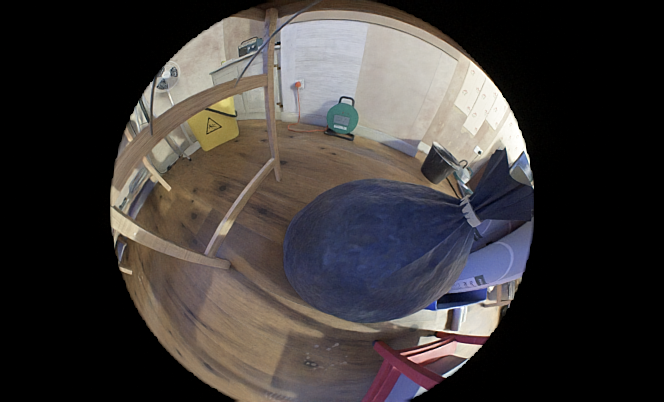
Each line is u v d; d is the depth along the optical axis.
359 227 0.134
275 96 0.870
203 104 0.116
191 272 0.323
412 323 0.294
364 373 0.178
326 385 0.146
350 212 0.150
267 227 0.494
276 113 1.053
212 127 0.675
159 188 0.533
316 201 0.239
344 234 0.139
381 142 0.971
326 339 0.281
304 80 0.703
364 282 0.112
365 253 0.118
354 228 0.137
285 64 0.583
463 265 0.082
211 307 0.272
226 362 0.137
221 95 0.140
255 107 1.003
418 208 0.109
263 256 0.429
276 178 0.613
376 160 0.811
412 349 0.159
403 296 0.099
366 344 0.264
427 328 0.263
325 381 0.160
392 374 0.103
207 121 0.604
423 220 0.102
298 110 0.965
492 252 0.089
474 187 0.837
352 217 0.145
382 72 0.494
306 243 0.168
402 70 0.417
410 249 0.099
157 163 0.521
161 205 0.456
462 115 0.514
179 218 0.443
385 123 0.829
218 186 0.588
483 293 0.142
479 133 0.492
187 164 0.701
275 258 0.431
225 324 0.250
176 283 0.264
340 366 0.209
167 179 0.596
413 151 0.897
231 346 0.198
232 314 0.283
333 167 0.720
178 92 0.361
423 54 0.231
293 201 0.572
